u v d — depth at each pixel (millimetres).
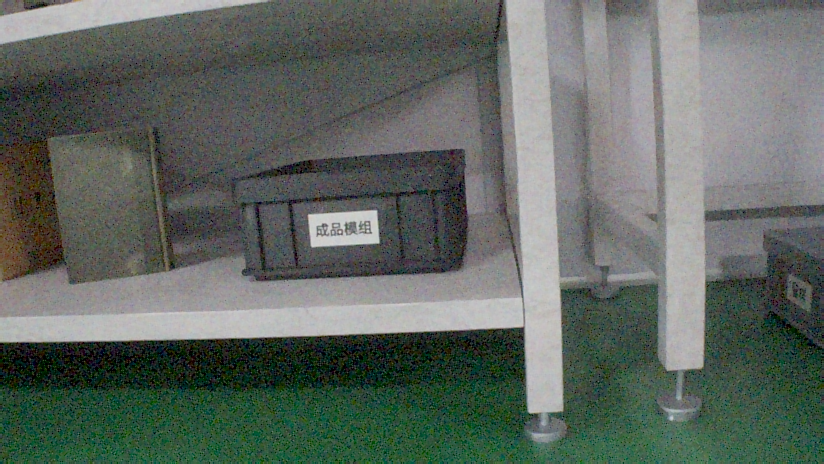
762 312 1016
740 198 1132
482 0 733
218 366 985
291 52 1091
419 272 802
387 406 803
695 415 692
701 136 643
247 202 794
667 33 630
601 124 1133
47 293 848
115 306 752
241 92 1282
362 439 721
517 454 660
